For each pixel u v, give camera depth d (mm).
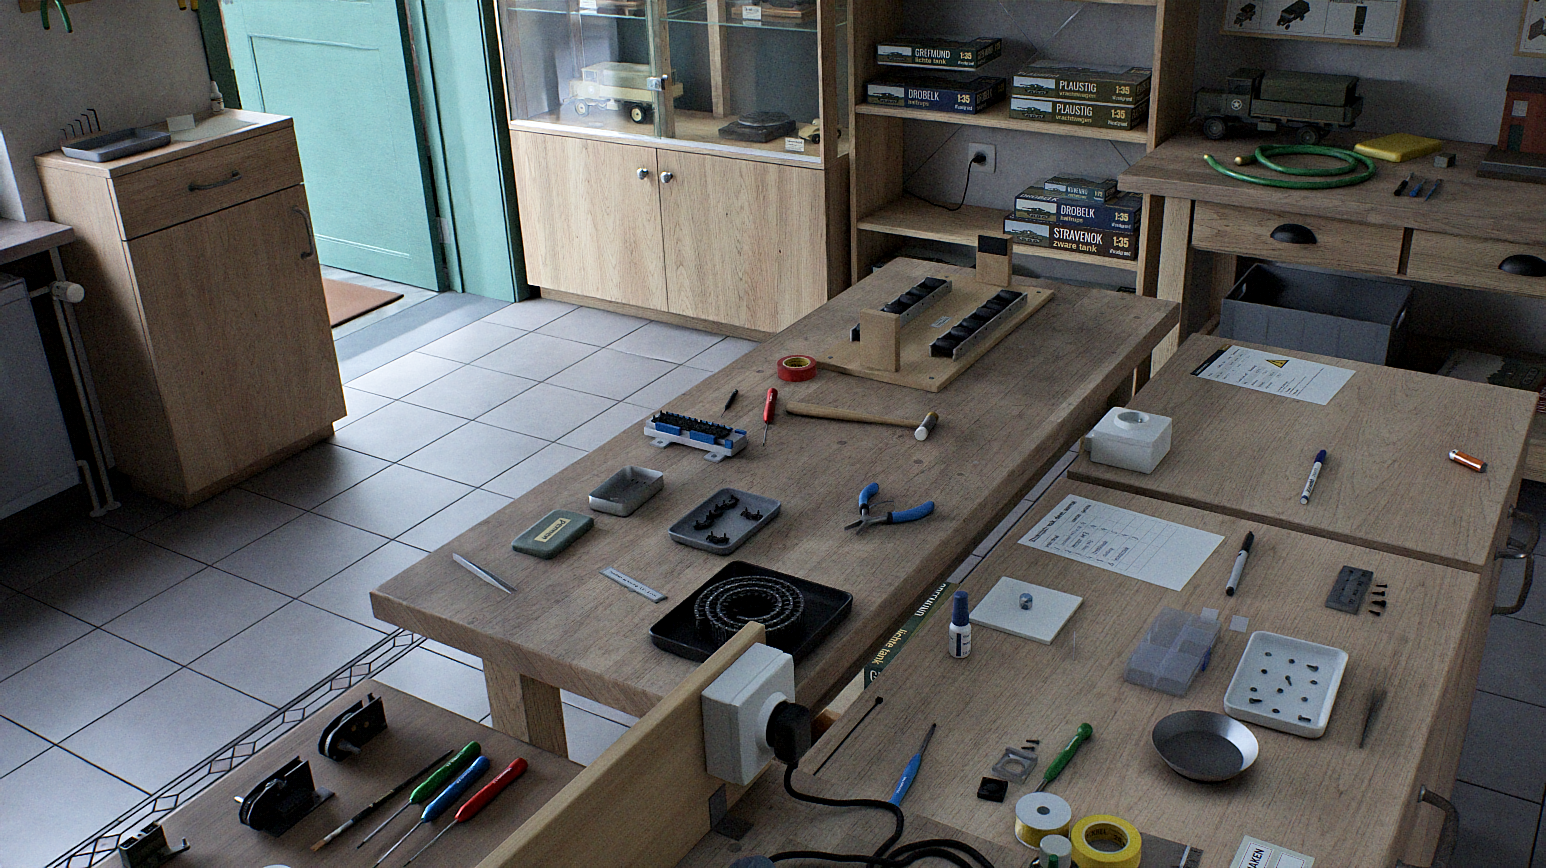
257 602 3198
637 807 1126
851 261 4243
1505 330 3632
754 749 1189
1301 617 1586
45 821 2549
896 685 1500
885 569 1616
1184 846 1267
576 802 1050
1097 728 1423
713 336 4542
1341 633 1555
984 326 2184
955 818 1312
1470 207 3026
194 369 3485
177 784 2635
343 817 1417
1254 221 3271
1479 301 3638
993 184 4245
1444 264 3085
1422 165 3325
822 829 1233
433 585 1619
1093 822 1272
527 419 4027
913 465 1844
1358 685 1470
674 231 4429
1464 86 3460
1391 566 1675
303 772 1432
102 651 3040
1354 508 1802
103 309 3420
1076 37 3932
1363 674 1486
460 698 2845
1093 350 2166
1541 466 3163
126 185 3226
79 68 3381
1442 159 3298
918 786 1354
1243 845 1265
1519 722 2653
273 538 3460
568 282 4759
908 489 1786
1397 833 1296
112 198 3219
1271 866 1240
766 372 2134
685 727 1164
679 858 1201
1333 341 3404
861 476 1822
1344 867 1236
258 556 3384
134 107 3525
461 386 4255
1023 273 4308
